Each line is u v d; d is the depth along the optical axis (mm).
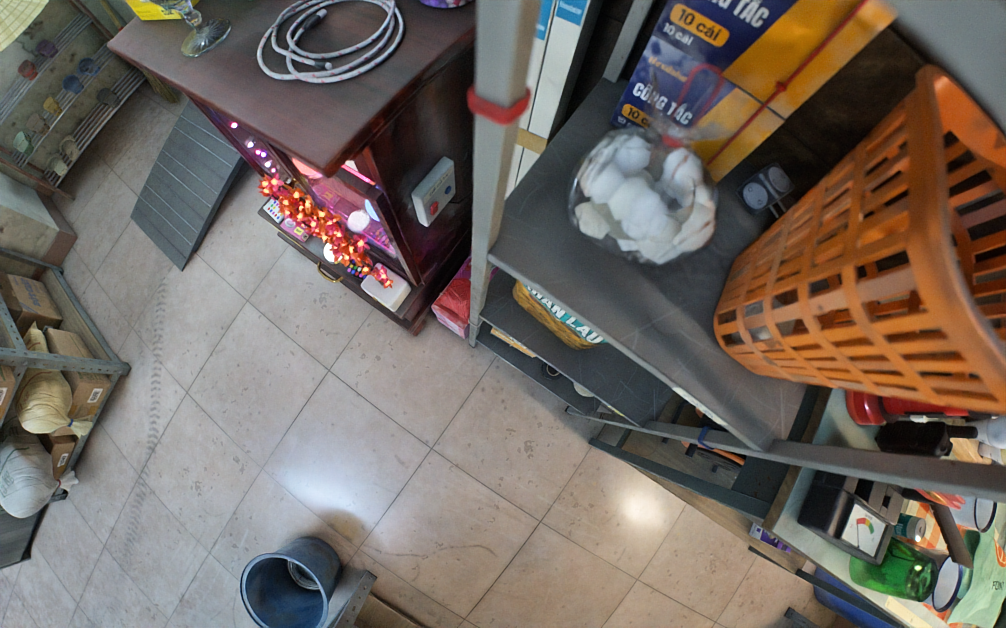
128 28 376
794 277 206
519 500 1086
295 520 1071
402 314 895
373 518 1076
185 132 1230
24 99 977
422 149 466
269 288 1223
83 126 1320
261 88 331
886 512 282
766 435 306
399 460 1112
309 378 1162
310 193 691
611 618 998
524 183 357
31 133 1091
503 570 1041
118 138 1398
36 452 843
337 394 1152
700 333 327
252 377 1163
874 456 188
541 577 1035
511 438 1124
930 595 232
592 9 291
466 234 945
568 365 620
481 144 193
